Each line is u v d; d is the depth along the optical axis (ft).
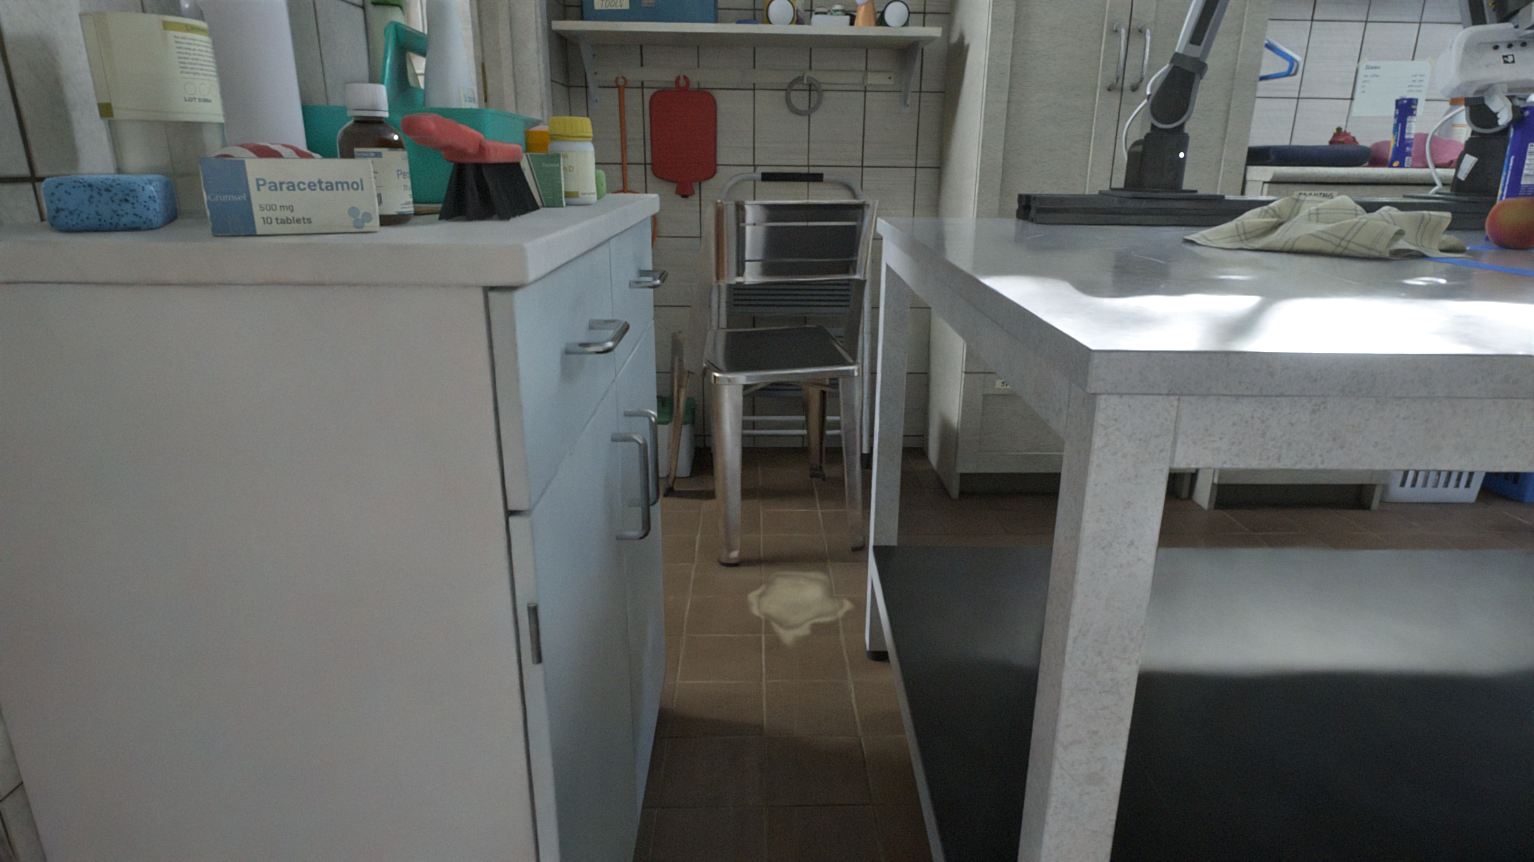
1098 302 1.878
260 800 2.026
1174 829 2.875
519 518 1.844
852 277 6.048
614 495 2.938
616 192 8.065
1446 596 4.462
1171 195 4.120
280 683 1.935
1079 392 1.561
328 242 1.642
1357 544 6.888
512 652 1.935
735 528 6.310
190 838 2.050
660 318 8.526
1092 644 1.611
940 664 3.794
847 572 6.299
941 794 3.017
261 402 1.743
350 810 2.044
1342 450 1.501
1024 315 1.802
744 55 7.841
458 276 1.658
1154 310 1.786
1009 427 7.470
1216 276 2.338
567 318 2.194
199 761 1.987
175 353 1.707
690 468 8.225
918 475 8.255
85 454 1.760
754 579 6.173
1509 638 4.073
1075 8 6.495
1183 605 4.331
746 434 8.310
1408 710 3.523
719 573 6.255
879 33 6.982
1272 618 4.220
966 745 3.271
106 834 2.037
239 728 1.966
